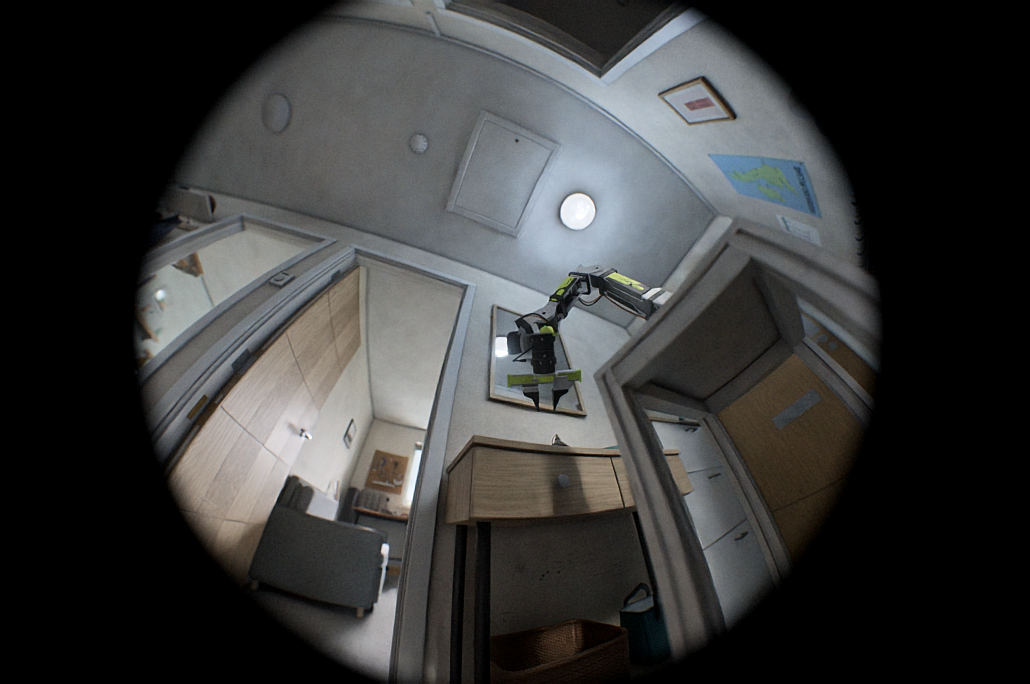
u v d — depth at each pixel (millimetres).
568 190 1451
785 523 526
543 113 1105
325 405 1588
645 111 833
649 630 254
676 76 476
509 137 1205
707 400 424
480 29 633
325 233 1314
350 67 778
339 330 1363
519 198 1483
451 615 294
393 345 2412
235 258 1505
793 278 119
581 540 583
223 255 1450
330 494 1877
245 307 642
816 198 444
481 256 1785
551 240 1709
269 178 1132
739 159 673
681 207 1475
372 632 517
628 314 2218
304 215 1380
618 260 1820
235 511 461
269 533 704
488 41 729
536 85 984
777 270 135
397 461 3175
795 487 568
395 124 1090
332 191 1319
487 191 1443
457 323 1182
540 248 1753
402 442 3498
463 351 1064
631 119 995
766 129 403
